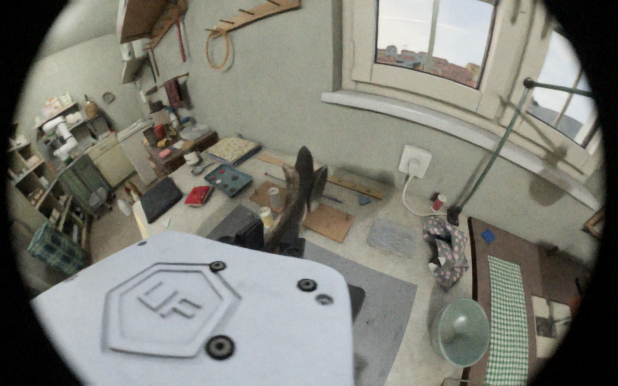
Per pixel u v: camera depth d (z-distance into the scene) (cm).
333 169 60.1
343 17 32.1
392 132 42.0
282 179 56.2
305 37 35.8
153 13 41.1
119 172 176.7
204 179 56.8
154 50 72.7
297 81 46.9
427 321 21.4
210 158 71.4
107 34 84.3
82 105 100.9
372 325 23.4
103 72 111.1
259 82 53.8
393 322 23.0
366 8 26.4
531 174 20.1
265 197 49.7
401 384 13.3
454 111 32.8
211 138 88.3
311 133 57.6
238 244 10.5
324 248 37.7
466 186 36.2
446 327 18.8
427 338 18.8
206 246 6.1
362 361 18.3
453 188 39.4
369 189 51.0
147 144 89.3
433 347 15.3
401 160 42.7
